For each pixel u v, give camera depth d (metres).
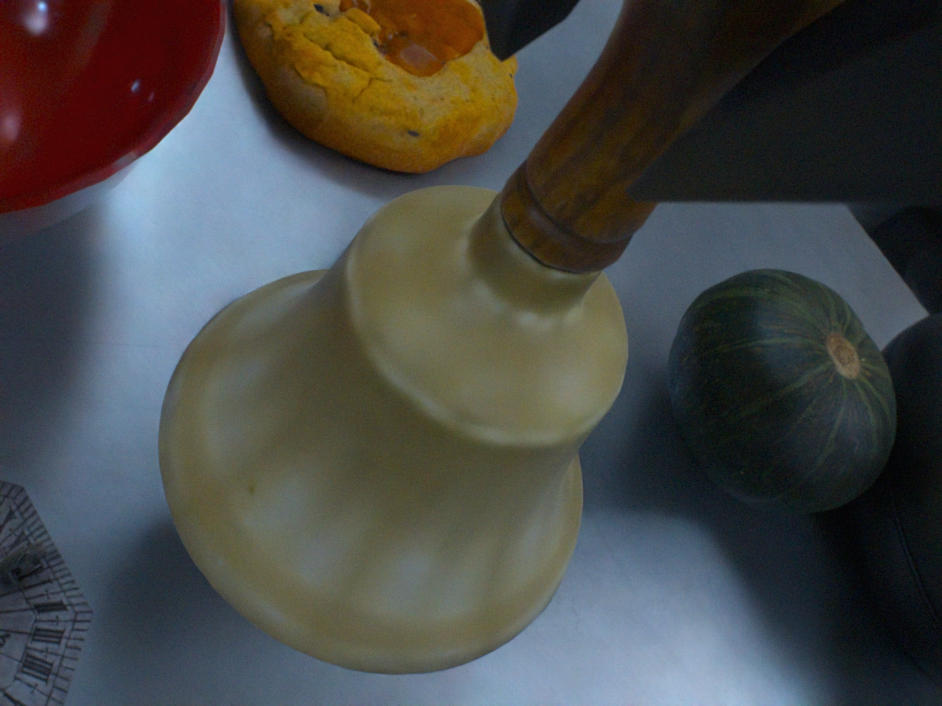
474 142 0.269
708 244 0.324
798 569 0.276
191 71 0.171
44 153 0.191
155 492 0.187
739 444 0.226
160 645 0.173
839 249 0.375
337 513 0.133
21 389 0.181
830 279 0.360
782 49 0.069
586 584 0.232
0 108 0.192
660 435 0.270
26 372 0.183
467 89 0.262
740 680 0.244
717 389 0.229
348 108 0.240
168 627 0.176
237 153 0.236
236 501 0.140
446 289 0.117
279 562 0.138
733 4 0.074
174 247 0.215
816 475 0.223
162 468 0.148
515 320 0.116
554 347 0.119
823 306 0.241
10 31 0.200
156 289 0.207
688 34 0.079
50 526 0.172
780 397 0.222
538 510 0.143
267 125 0.245
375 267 0.120
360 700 0.189
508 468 0.123
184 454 0.145
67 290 0.196
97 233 0.205
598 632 0.228
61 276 0.196
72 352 0.190
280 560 0.138
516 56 0.316
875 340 0.359
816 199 0.055
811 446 0.221
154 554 0.181
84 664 0.164
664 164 0.071
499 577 0.147
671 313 0.296
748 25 0.075
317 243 0.237
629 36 0.086
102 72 0.196
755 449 0.224
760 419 0.222
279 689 0.181
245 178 0.234
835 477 0.224
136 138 0.177
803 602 0.271
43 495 0.174
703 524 0.263
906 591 0.247
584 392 0.122
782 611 0.264
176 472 0.145
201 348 0.158
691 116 0.088
